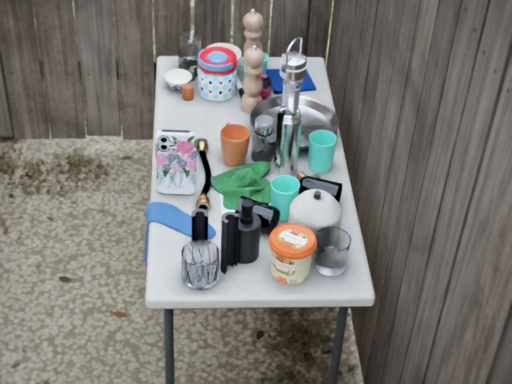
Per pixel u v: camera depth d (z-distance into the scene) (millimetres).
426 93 2076
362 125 2860
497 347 1606
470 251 1765
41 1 3347
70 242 3334
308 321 3081
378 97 2607
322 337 3004
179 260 2233
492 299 1624
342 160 2572
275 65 2947
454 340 1875
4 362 2897
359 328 2908
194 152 2330
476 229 1728
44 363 2900
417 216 2161
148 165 3704
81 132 3737
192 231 2252
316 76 2906
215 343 2990
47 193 3542
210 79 2726
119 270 3233
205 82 2742
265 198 2424
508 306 1543
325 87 2859
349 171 3078
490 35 1641
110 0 3356
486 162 1669
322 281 2197
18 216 3432
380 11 2590
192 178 2385
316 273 2217
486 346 1659
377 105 2621
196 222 2231
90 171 3658
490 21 1642
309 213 2217
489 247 1654
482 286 1679
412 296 2213
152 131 3749
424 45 2091
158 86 2826
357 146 2947
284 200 2314
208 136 2634
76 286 3164
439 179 1970
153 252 2251
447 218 1913
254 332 3034
